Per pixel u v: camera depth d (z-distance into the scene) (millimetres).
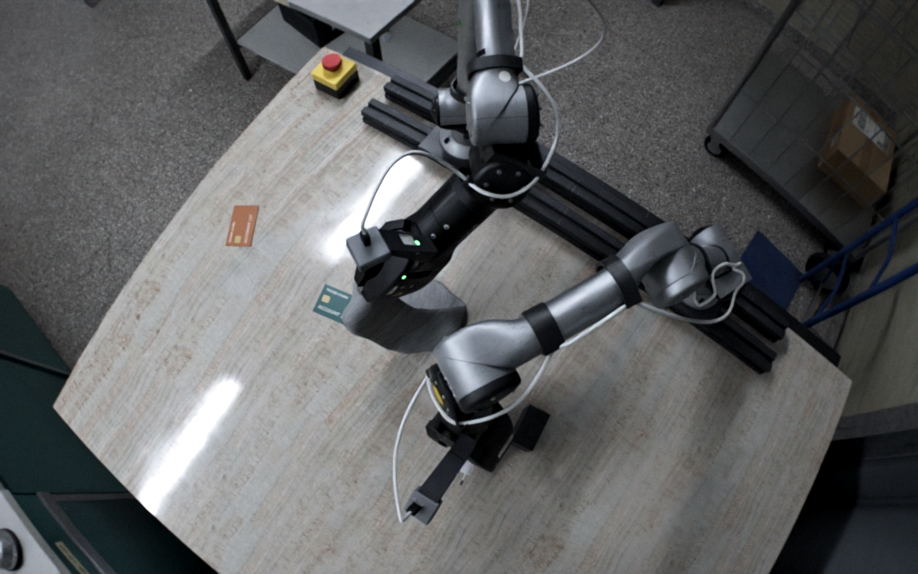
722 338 916
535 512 881
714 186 1945
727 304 948
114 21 2185
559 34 2106
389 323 842
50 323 1808
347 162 1023
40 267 1863
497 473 896
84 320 1811
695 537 867
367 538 869
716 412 918
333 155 1027
